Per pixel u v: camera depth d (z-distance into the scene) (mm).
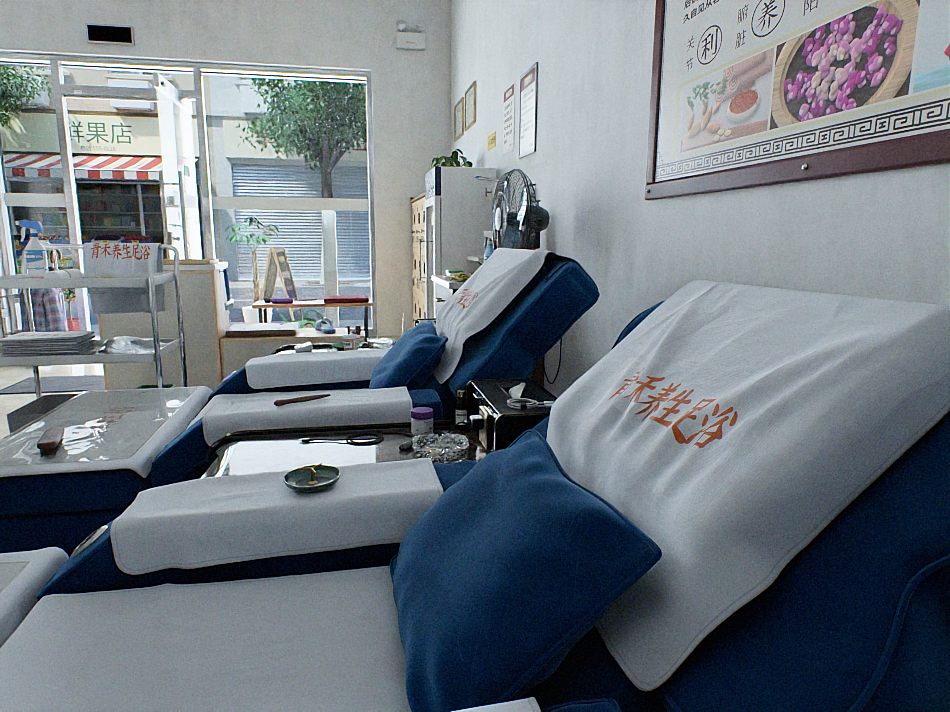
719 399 766
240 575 1092
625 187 2288
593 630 754
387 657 869
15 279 2336
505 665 670
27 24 5196
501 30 3980
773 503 629
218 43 5479
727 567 622
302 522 1083
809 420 652
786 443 651
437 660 713
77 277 2545
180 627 937
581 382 1102
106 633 912
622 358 1076
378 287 6115
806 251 1397
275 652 883
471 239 4167
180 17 5390
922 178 1111
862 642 538
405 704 786
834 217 1314
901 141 1132
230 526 1061
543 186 3234
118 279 2401
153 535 1043
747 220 1599
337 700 786
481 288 2028
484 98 4515
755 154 1545
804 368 707
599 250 2541
